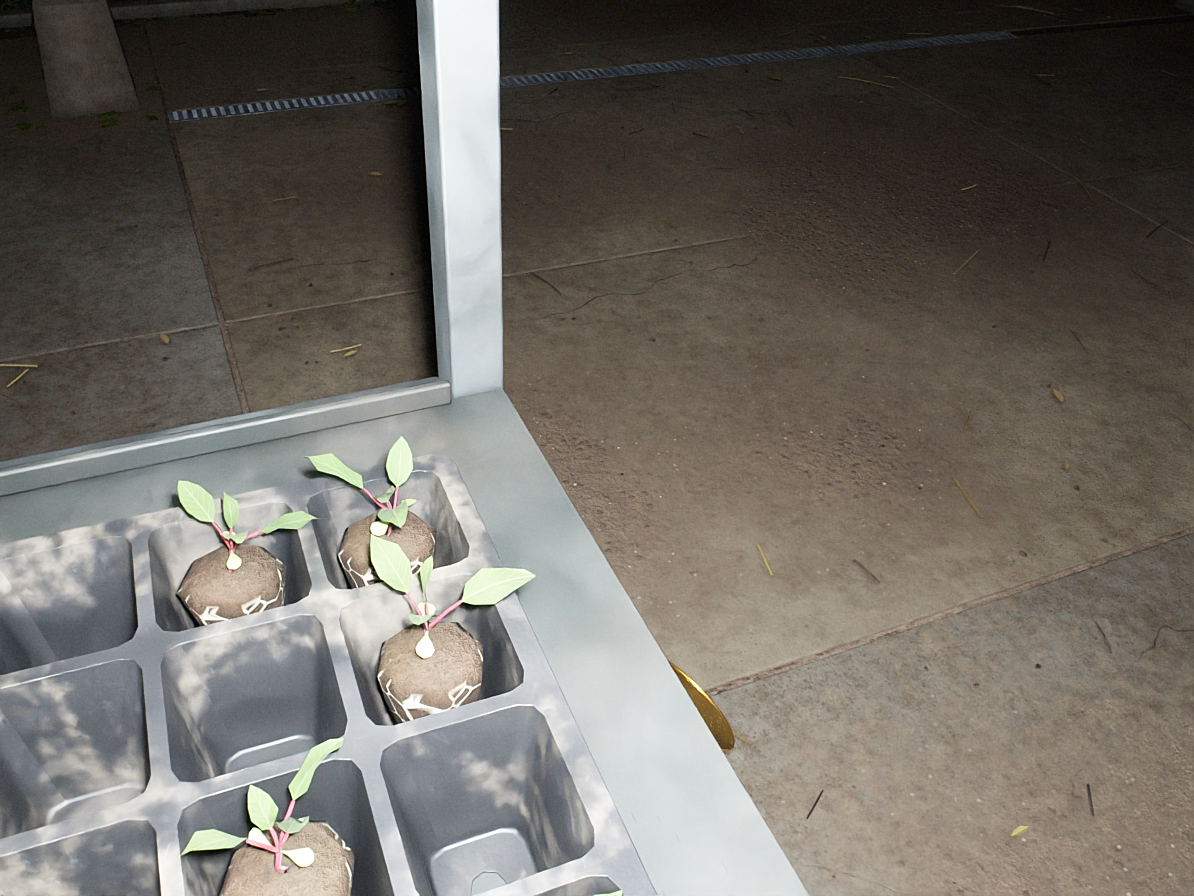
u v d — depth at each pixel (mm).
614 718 398
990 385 1633
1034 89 2775
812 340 1713
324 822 307
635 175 2199
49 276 1764
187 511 373
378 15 3017
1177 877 980
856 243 1996
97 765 357
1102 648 1207
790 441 1491
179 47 2721
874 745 1086
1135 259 2005
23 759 343
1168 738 1109
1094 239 2066
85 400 1493
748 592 1253
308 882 289
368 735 323
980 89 2752
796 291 1837
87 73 2287
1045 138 2492
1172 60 3051
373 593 370
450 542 414
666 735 393
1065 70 2920
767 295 1824
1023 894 960
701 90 2638
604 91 2599
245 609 372
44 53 2233
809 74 2778
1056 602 1263
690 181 2191
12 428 1435
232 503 374
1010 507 1401
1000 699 1141
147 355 1590
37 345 1598
